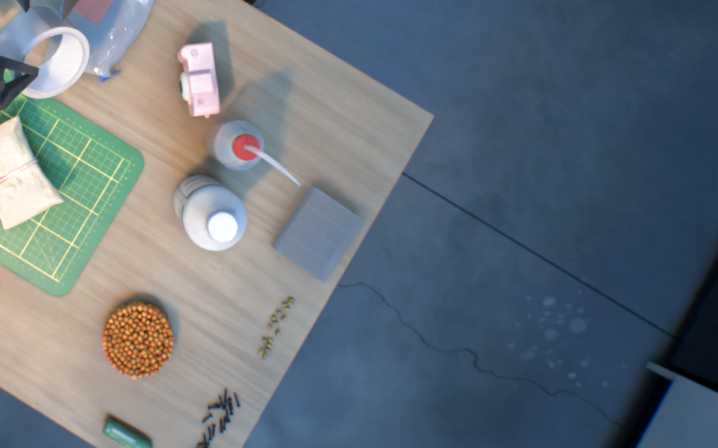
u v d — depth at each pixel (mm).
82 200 800
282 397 1630
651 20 1683
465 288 1645
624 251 1651
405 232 1652
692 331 1584
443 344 1637
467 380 1633
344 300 1643
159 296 796
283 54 813
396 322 1640
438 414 1628
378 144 807
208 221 619
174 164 805
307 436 1625
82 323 795
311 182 804
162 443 787
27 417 1626
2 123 805
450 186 1659
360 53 1677
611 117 1669
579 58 1677
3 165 750
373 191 804
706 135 1667
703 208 1657
